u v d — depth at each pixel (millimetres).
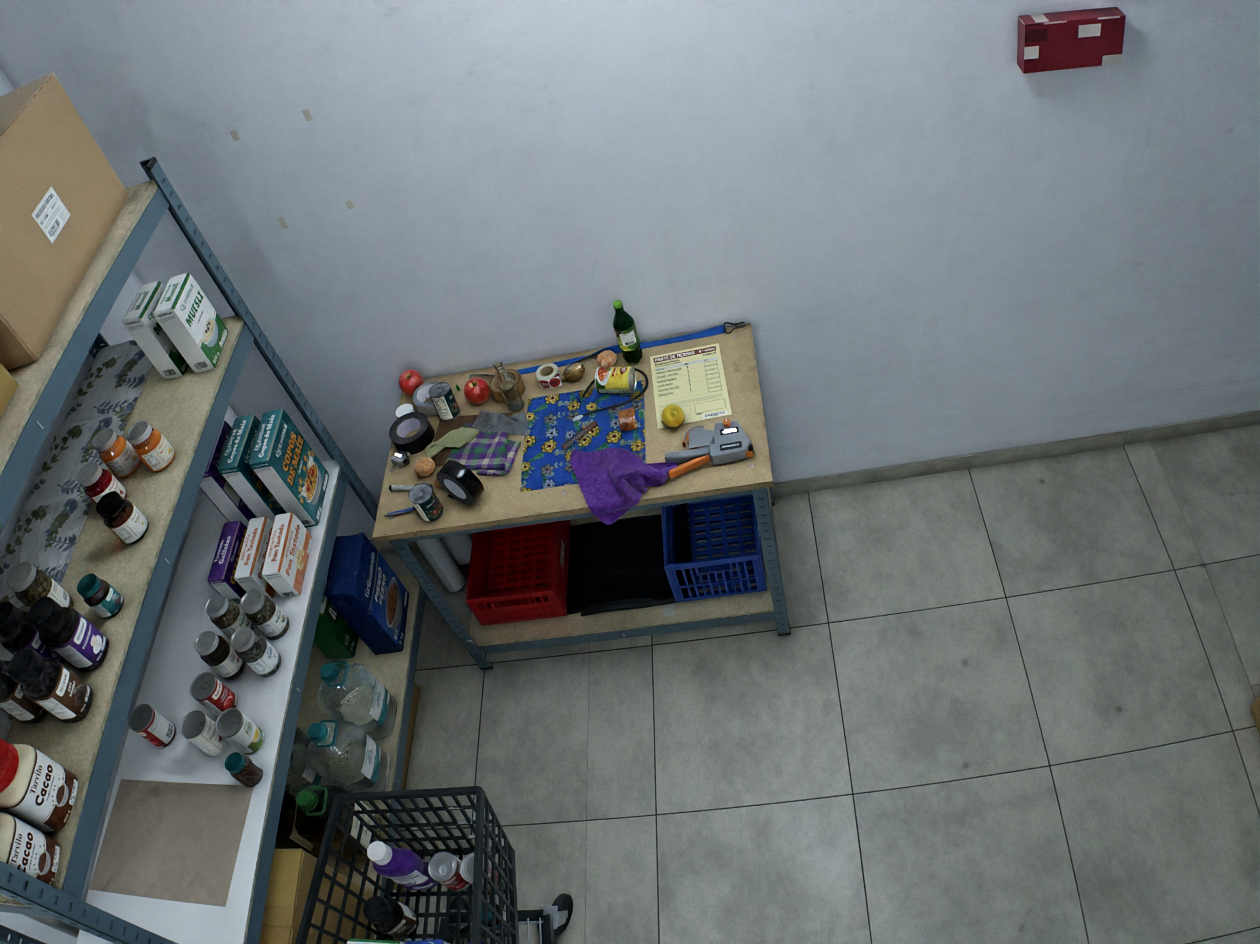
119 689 1625
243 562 2384
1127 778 2515
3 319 1505
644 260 2636
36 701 1502
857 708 2866
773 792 2753
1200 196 2425
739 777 2808
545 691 3144
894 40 2117
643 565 3187
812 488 3421
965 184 2432
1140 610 2839
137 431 1910
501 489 2600
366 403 3063
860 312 2788
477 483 2523
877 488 3383
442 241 2572
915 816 2607
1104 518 3085
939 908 2422
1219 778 2434
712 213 2515
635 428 2627
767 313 2791
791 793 2739
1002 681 2808
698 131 2320
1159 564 2923
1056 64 2091
